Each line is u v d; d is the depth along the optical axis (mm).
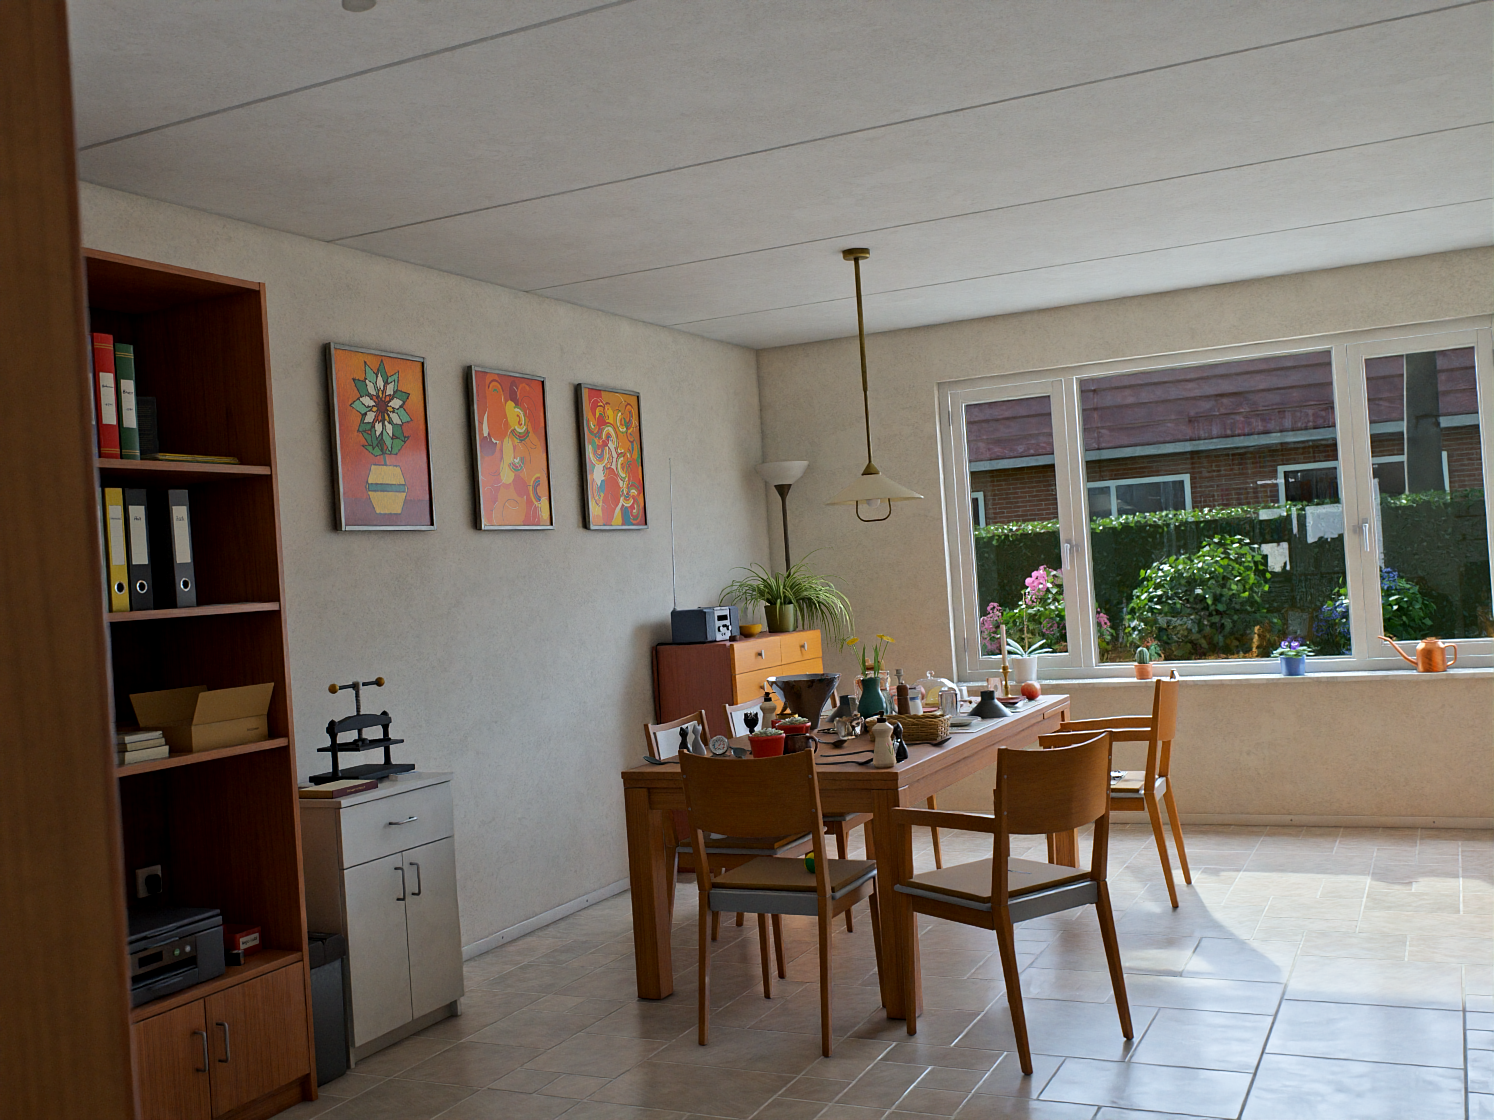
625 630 6696
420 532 5409
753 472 8040
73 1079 901
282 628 4056
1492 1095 3530
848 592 7956
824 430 7997
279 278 4833
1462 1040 3919
